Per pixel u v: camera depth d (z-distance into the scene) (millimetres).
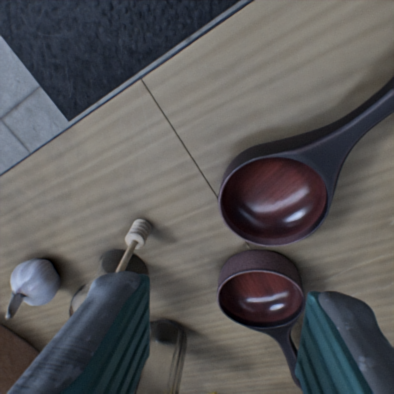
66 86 1169
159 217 302
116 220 312
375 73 206
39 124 1279
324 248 290
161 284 354
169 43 1032
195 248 316
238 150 251
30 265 336
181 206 290
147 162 271
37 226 335
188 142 254
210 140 250
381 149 232
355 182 250
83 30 1053
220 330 382
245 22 202
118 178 285
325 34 199
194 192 280
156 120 248
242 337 383
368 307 64
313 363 65
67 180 295
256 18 200
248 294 330
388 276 296
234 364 418
